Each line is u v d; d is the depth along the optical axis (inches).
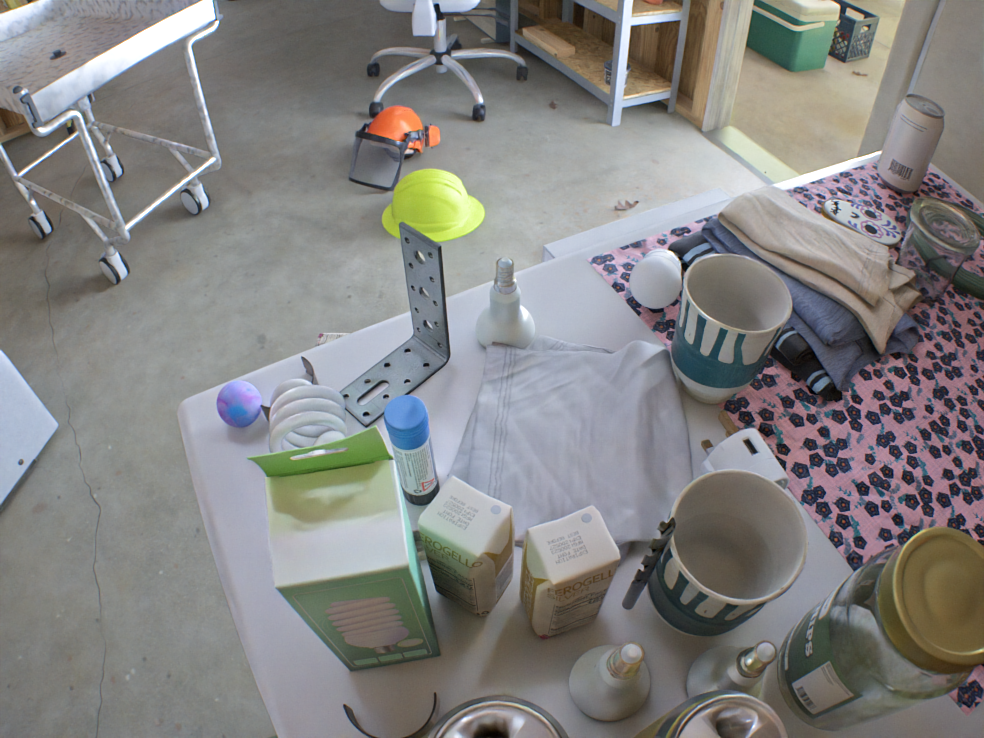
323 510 10.65
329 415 16.96
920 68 30.62
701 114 93.65
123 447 56.84
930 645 8.95
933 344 21.15
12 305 70.49
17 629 43.53
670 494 17.11
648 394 18.41
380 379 19.94
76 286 72.49
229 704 41.70
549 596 12.37
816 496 17.25
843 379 19.70
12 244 79.45
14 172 72.12
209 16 59.57
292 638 14.70
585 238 25.81
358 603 10.87
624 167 87.21
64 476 54.18
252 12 138.06
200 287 71.67
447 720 9.61
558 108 98.33
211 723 40.48
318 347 21.10
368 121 95.99
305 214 80.33
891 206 26.97
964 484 17.15
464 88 103.02
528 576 12.95
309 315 68.49
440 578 14.06
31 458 53.67
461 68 94.83
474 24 121.04
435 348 20.56
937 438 18.38
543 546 12.31
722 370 17.51
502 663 14.47
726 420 17.24
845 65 120.36
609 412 18.75
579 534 12.48
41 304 70.45
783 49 112.41
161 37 55.28
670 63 99.59
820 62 115.42
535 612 13.48
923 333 21.52
